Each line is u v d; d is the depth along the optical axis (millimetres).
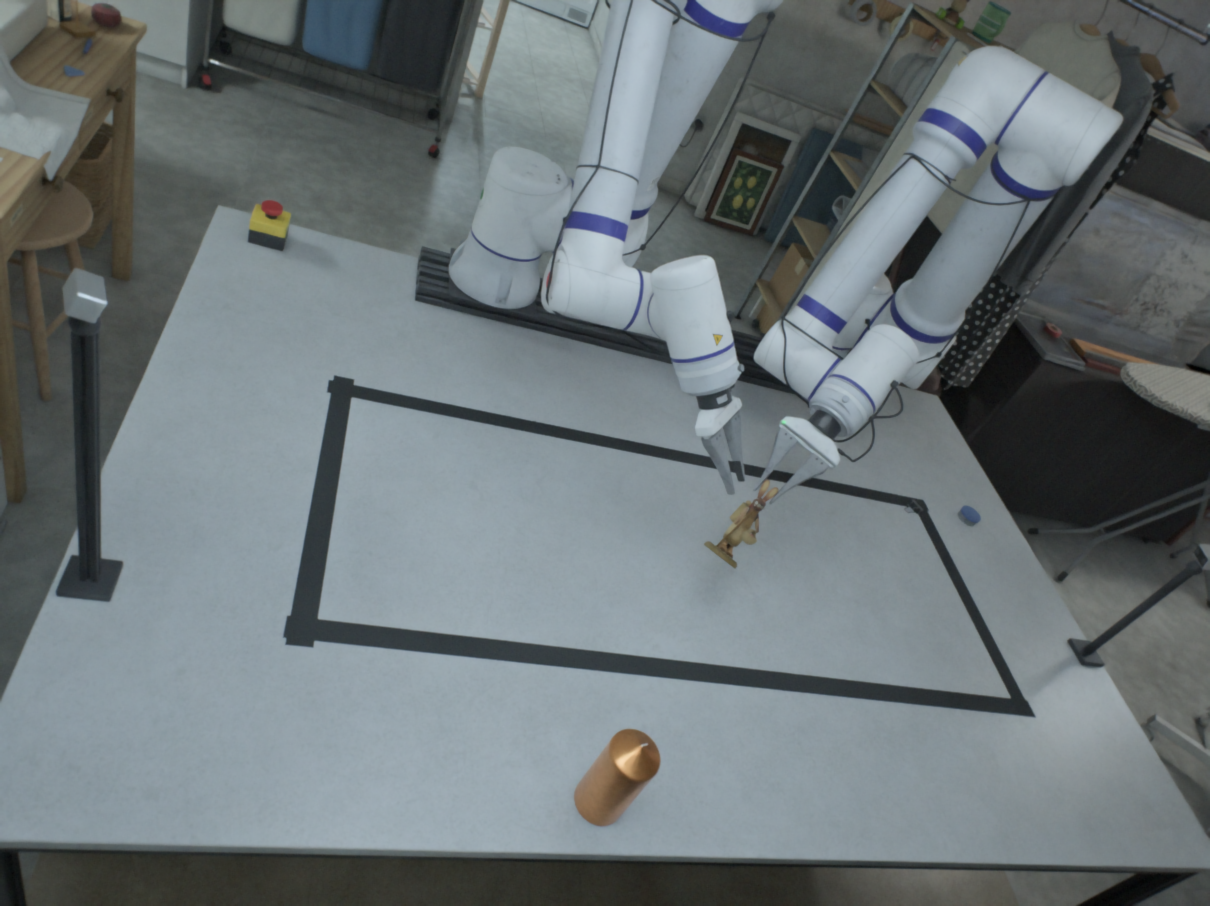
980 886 1844
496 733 1142
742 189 4442
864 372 1427
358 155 3593
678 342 1265
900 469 2043
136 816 911
